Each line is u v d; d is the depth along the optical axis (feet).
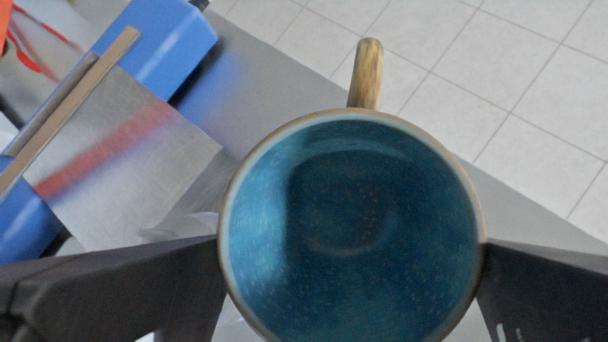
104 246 0.990
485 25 4.225
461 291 0.366
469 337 0.899
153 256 0.263
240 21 5.170
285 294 0.474
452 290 0.384
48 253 1.290
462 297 0.362
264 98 1.241
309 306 0.479
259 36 5.011
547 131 3.737
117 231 0.993
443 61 4.234
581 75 3.804
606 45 3.823
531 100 3.862
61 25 1.612
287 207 0.591
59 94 1.164
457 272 0.388
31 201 1.123
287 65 1.255
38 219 1.159
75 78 1.175
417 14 4.488
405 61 4.356
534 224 0.931
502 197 0.967
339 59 4.592
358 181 0.596
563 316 0.233
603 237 3.362
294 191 0.595
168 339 0.284
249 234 0.461
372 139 0.470
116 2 1.563
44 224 1.188
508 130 3.838
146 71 1.161
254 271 0.446
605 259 0.246
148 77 1.173
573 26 3.965
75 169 1.090
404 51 4.395
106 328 0.211
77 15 1.604
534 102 3.849
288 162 0.512
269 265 0.493
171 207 0.971
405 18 4.515
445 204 0.425
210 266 0.373
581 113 3.702
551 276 0.246
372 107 0.390
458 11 4.360
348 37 4.648
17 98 1.553
